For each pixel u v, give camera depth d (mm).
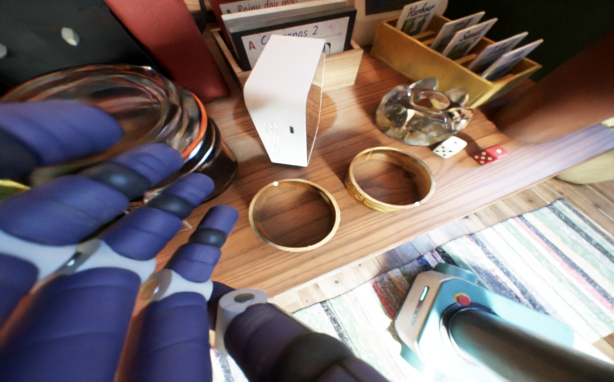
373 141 177
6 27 112
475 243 839
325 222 146
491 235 854
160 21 119
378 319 723
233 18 139
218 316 61
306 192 156
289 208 151
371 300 748
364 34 220
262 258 135
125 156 50
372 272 793
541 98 148
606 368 290
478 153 163
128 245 50
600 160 809
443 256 816
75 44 122
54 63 135
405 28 199
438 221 147
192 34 131
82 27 123
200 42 137
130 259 51
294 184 143
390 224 146
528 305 745
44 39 122
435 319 543
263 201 146
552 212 900
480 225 877
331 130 182
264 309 59
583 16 210
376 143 177
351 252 137
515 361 361
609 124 756
